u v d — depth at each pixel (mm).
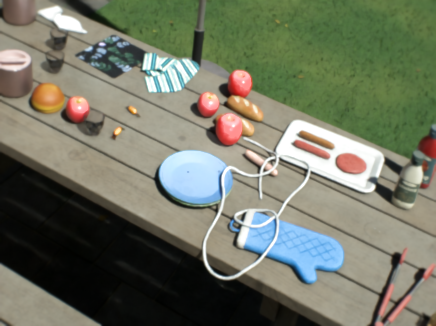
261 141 2068
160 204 1787
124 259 2637
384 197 1946
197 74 2312
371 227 1839
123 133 1998
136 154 1932
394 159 2098
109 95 2139
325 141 2075
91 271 2564
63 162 1859
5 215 2725
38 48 2292
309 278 1632
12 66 2044
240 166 1959
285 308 1709
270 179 1934
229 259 1671
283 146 2045
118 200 1775
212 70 3664
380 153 2085
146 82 2218
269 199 1866
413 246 1805
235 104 2153
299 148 2061
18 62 2066
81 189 1811
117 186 1816
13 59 2035
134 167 1889
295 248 1701
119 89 2173
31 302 1859
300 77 3891
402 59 4253
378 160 2061
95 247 2662
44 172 1857
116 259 2631
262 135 2093
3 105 2018
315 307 1592
